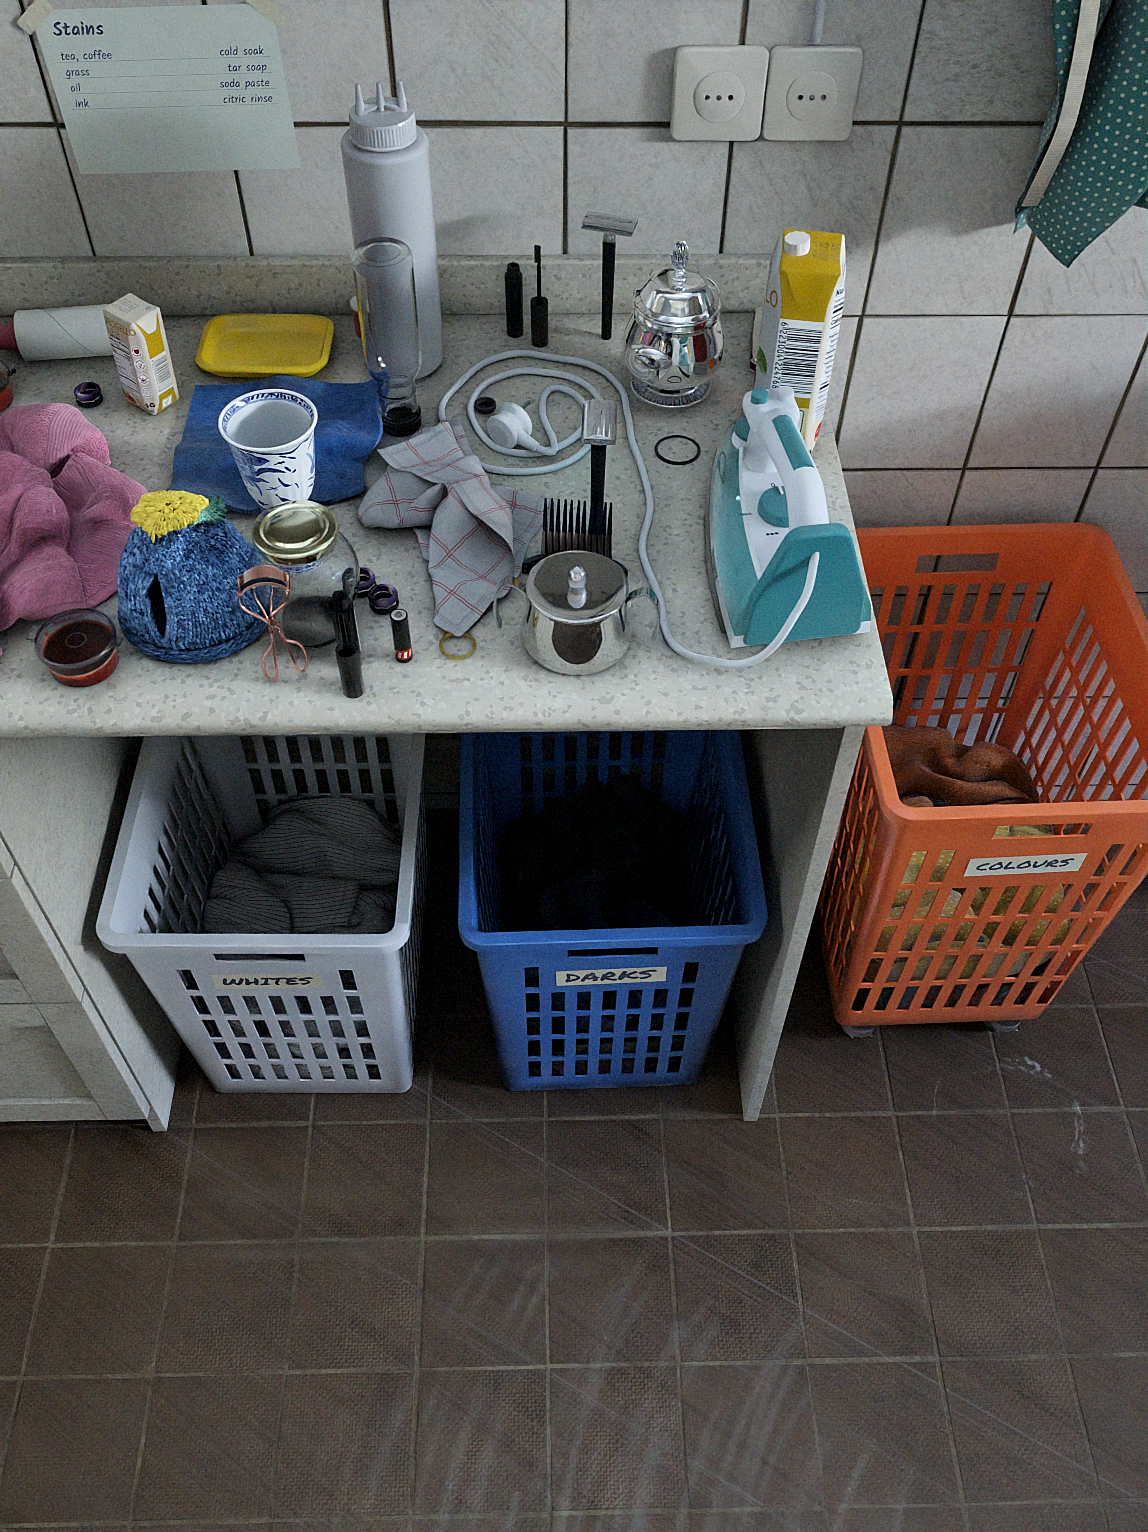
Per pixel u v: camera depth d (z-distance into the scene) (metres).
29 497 1.128
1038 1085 1.820
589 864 1.820
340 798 1.888
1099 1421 1.561
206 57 1.209
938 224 1.352
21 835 1.291
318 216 1.331
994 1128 1.781
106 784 1.542
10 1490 1.507
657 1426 1.554
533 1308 1.634
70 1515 1.493
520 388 1.323
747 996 1.736
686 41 1.209
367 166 1.153
